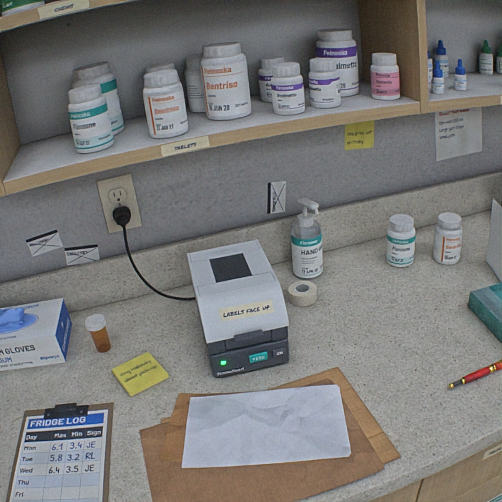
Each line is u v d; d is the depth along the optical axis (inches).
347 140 41.76
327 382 30.70
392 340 33.66
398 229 40.02
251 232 42.12
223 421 28.73
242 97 31.43
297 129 30.94
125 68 34.13
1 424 29.71
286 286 41.02
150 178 38.71
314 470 24.92
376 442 26.02
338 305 37.98
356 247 45.12
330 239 44.57
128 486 25.23
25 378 33.81
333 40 32.98
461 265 40.49
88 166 28.42
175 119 29.40
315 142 41.11
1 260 38.04
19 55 31.41
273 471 25.21
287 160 41.16
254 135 30.38
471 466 27.29
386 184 44.79
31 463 26.57
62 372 34.21
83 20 31.68
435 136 43.97
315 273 41.22
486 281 37.98
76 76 30.26
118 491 24.93
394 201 44.70
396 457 24.85
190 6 33.31
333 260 43.66
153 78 28.22
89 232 39.23
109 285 40.71
